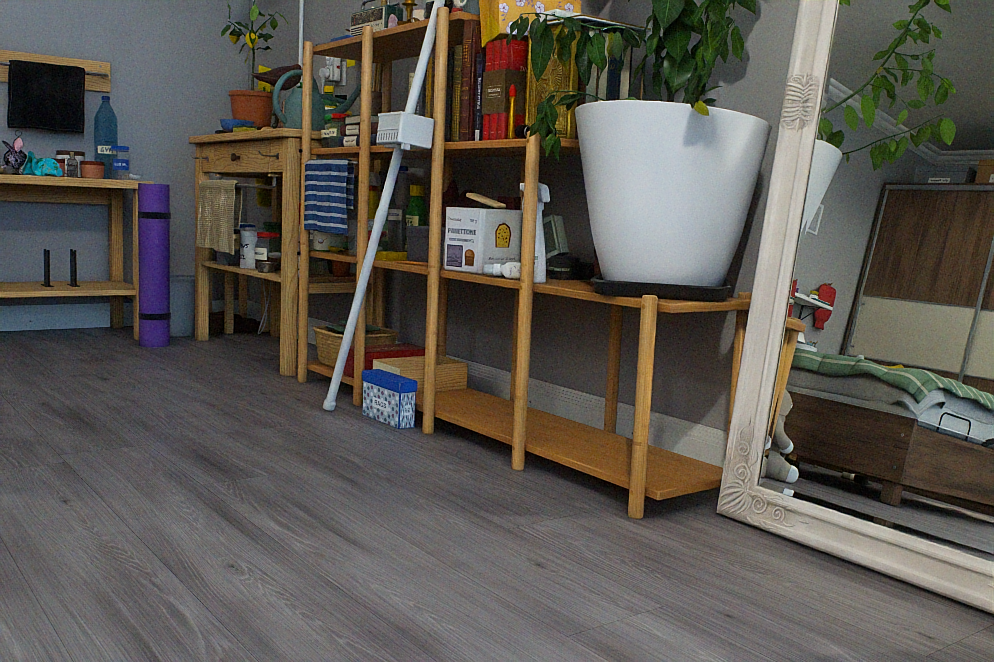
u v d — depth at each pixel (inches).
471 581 58.23
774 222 71.41
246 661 47.03
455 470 82.25
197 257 146.02
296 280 120.92
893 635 53.23
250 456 83.81
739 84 81.47
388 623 51.94
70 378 114.36
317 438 91.09
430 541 64.78
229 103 166.07
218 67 164.10
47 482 73.96
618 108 69.44
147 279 138.15
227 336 153.40
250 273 129.97
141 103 157.24
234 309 170.89
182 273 165.01
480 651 49.16
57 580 55.68
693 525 70.51
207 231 134.81
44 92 144.59
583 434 87.49
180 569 58.10
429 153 100.21
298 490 74.73
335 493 74.38
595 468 76.24
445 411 94.58
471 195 92.04
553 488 78.25
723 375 84.22
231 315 155.33
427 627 51.67
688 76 72.51
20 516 66.13
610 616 54.09
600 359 97.03
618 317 87.83
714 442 84.66
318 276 126.30
